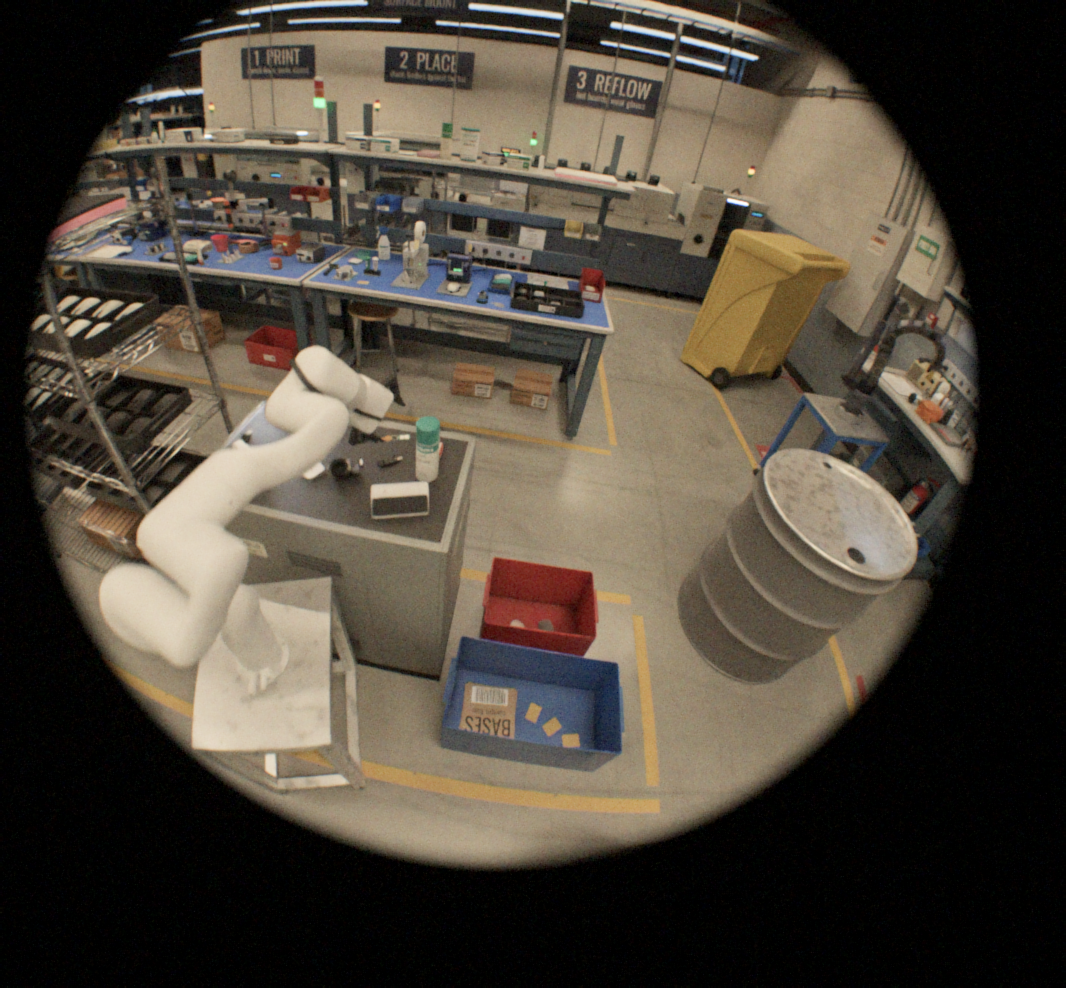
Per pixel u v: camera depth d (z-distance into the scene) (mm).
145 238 2690
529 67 4868
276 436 1268
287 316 3355
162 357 3046
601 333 2328
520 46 4740
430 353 3564
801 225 4168
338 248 2903
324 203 5326
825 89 3671
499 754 1301
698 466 2779
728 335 3500
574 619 1814
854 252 3144
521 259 2825
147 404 1270
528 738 1405
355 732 1255
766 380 3928
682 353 3981
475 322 4161
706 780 1305
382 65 5006
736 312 3393
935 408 1894
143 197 3635
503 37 5914
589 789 1283
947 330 2273
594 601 1578
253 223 2879
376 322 3291
